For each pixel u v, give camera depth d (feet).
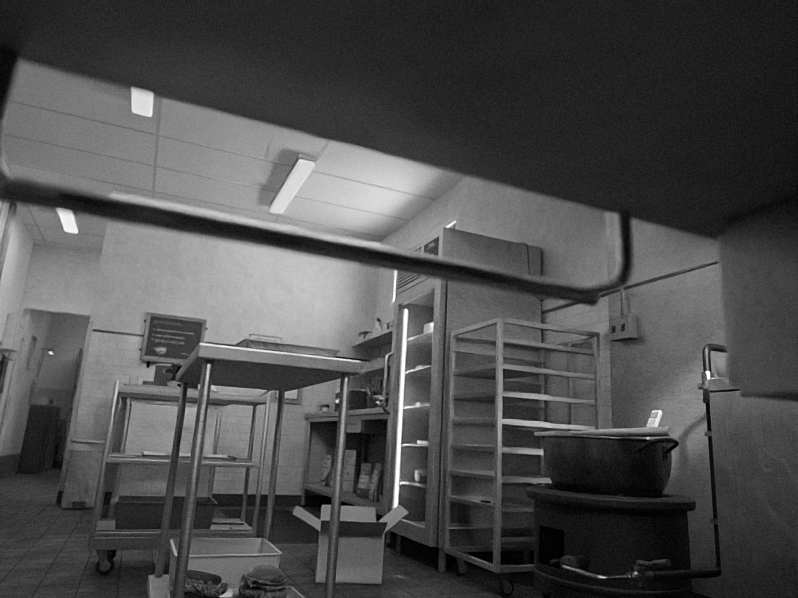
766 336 1.500
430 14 0.927
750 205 1.553
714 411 5.724
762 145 1.256
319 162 16.086
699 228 1.727
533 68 1.045
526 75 1.066
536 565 7.260
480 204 15.450
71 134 15.261
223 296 19.442
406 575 9.936
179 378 6.271
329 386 20.300
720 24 0.914
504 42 0.982
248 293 19.799
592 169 1.405
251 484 18.629
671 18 0.907
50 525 12.880
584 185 1.491
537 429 11.386
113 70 1.116
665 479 7.060
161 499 10.251
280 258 20.497
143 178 17.710
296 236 1.398
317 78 1.108
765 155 1.296
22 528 12.313
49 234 23.397
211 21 0.969
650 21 0.916
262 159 16.060
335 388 20.373
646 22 0.919
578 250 11.526
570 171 1.421
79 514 14.730
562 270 11.895
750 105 1.117
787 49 0.960
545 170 1.423
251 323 19.640
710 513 8.098
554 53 1.003
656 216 1.658
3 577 8.345
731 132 1.213
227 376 5.727
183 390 6.638
